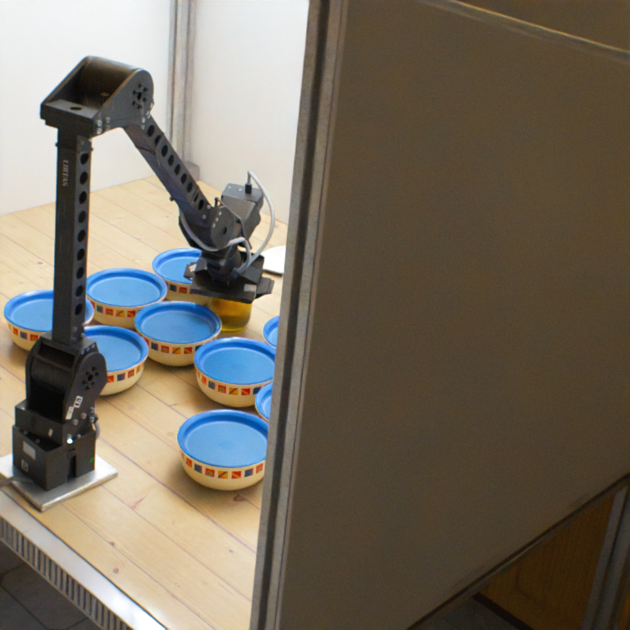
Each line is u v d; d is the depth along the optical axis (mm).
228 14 2551
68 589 1608
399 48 1102
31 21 2380
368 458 1350
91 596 1576
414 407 1379
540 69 1288
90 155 1587
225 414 1839
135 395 1969
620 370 1765
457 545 1603
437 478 1488
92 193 2651
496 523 1665
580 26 1311
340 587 1419
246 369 1979
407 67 1122
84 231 1629
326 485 1308
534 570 2521
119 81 1577
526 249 1422
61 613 2641
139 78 1592
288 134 2526
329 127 1085
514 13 1212
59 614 2638
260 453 1777
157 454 1833
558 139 1374
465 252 1326
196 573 1610
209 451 1769
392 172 1169
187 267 2140
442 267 1304
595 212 1511
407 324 1298
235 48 2565
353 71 1068
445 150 1220
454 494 1538
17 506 1702
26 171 2510
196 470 1742
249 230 2038
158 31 2617
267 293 2120
